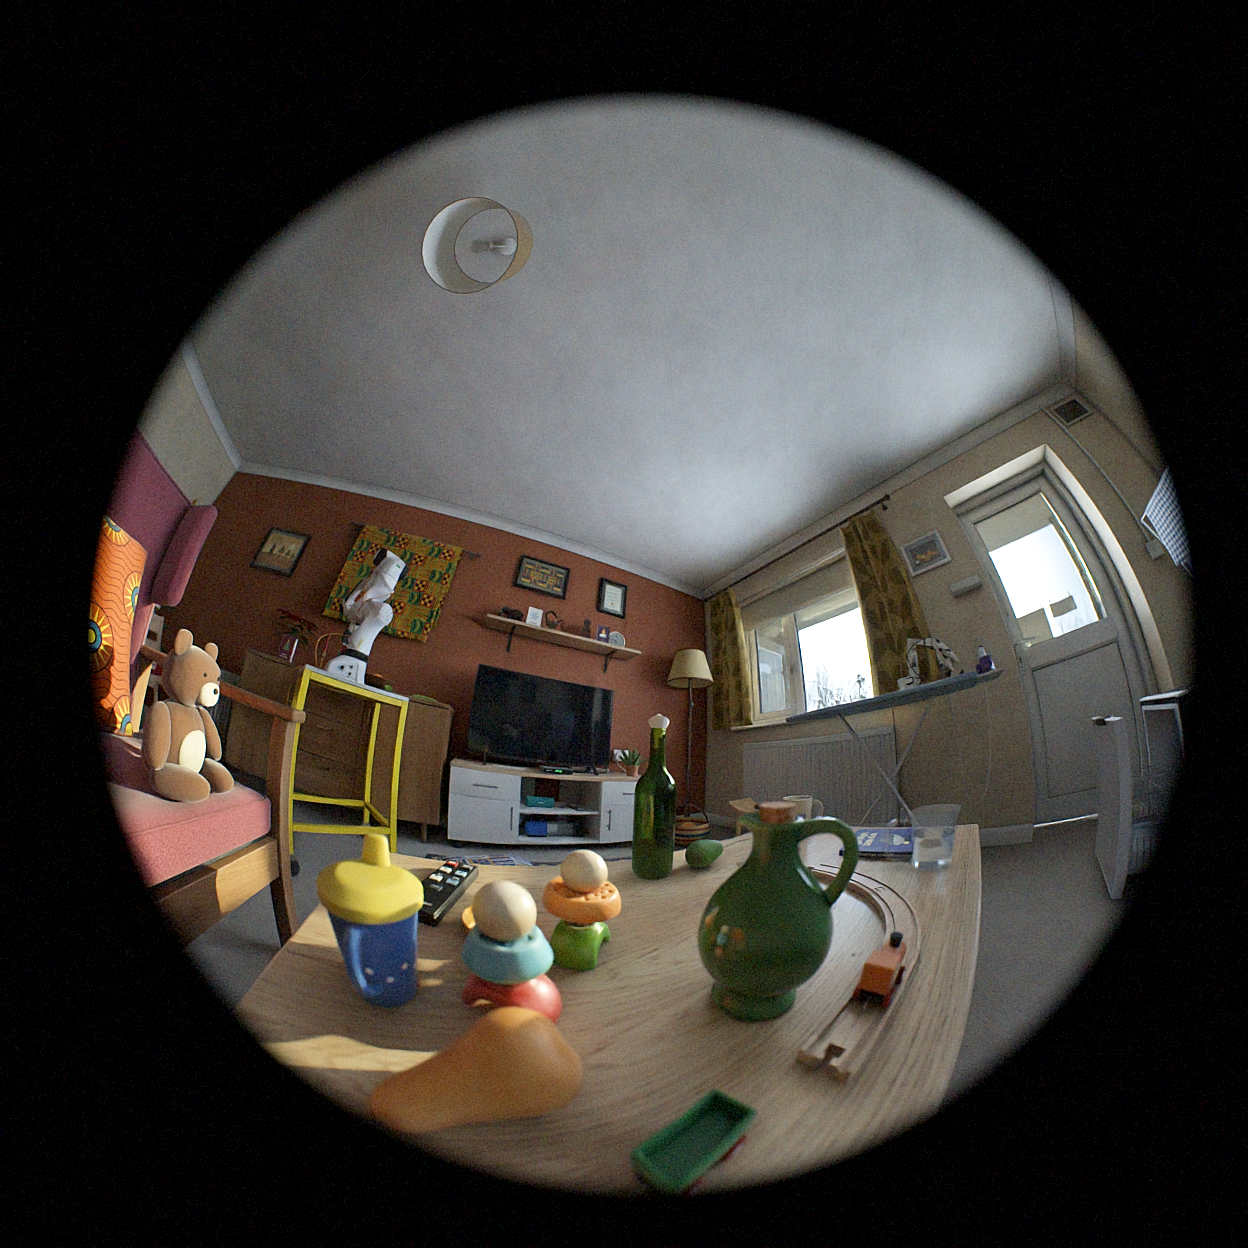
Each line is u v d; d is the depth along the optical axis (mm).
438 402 1122
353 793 903
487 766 1422
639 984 150
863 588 1628
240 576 836
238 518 798
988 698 845
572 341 934
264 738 657
